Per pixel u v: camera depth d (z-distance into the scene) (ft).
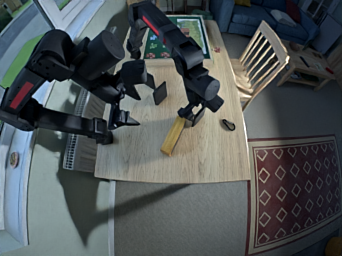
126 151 1.868
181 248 3.143
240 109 2.019
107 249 2.851
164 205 3.671
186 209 3.598
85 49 0.610
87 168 2.219
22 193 1.079
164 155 1.828
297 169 3.684
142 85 2.257
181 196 3.749
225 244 3.089
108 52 0.626
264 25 2.322
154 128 1.973
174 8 7.192
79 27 2.216
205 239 3.211
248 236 3.088
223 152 1.800
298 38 5.110
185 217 3.510
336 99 4.639
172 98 2.137
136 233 3.362
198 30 2.564
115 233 3.352
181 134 1.923
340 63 4.425
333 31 3.955
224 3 4.494
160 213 3.586
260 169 3.844
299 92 4.849
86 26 2.338
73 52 0.659
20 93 0.624
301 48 4.072
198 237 3.251
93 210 2.660
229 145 1.829
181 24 2.670
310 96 4.756
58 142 1.884
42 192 1.408
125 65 0.841
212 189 3.769
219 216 3.450
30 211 1.109
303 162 3.742
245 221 3.306
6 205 0.984
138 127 1.990
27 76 0.549
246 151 1.782
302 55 3.898
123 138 1.939
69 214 1.871
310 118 4.361
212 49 2.422
